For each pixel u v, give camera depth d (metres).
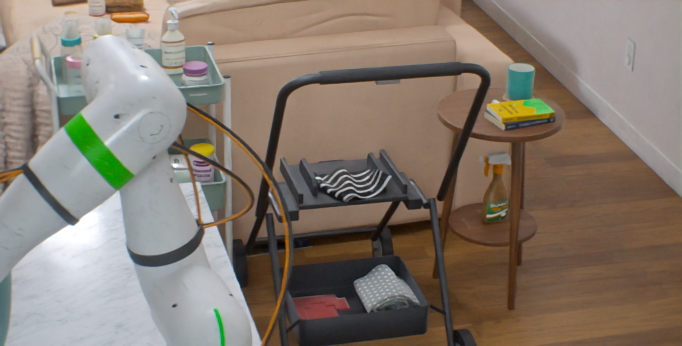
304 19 4.309
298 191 3.676
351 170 3.874
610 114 5.455
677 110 4.907
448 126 3.997
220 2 4.193
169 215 2.257
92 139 1.956
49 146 1.978
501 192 4.194
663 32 4.956
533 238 4.610
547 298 4.248
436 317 4.134
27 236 1.976
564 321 4.123
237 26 4.244
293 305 3.711
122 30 4.621
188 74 3.759
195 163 3.766
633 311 4.181
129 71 2.004
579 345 4.000
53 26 4.589
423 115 4.415
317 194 3.731
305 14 4.303
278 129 3.334
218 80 3.725
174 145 2.087
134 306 2.689
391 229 4.650
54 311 2.662
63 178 1.955
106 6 5.247
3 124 3.917
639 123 5.224
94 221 3.014
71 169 1.954
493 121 3.989
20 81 3.901
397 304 3.773
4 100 3.894
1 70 3.911
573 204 4.850
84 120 1.972
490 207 4.195
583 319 4.135
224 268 2.837
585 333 4.062
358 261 3.955
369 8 4.366
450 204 4.230
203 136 4.187
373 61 4.274
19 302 2.689
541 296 4.258
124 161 1.971
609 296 4.264
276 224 4.405
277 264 3.656
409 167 4.480
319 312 3.841
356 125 4.348
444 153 4.503
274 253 3.659
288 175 3.776
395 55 4.291
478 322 4.112
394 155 4.441
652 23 5.036
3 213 1.969
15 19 5.239
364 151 4.397
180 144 2.091
